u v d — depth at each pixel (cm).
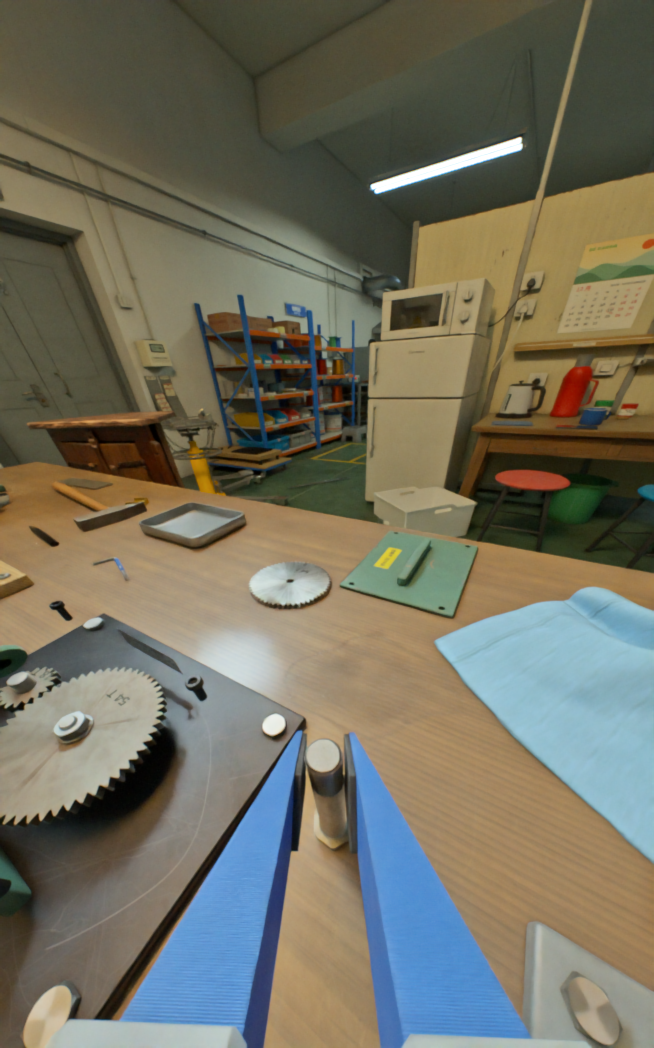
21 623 30.7
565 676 21.8
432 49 214.1
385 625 28.6
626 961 12.1
